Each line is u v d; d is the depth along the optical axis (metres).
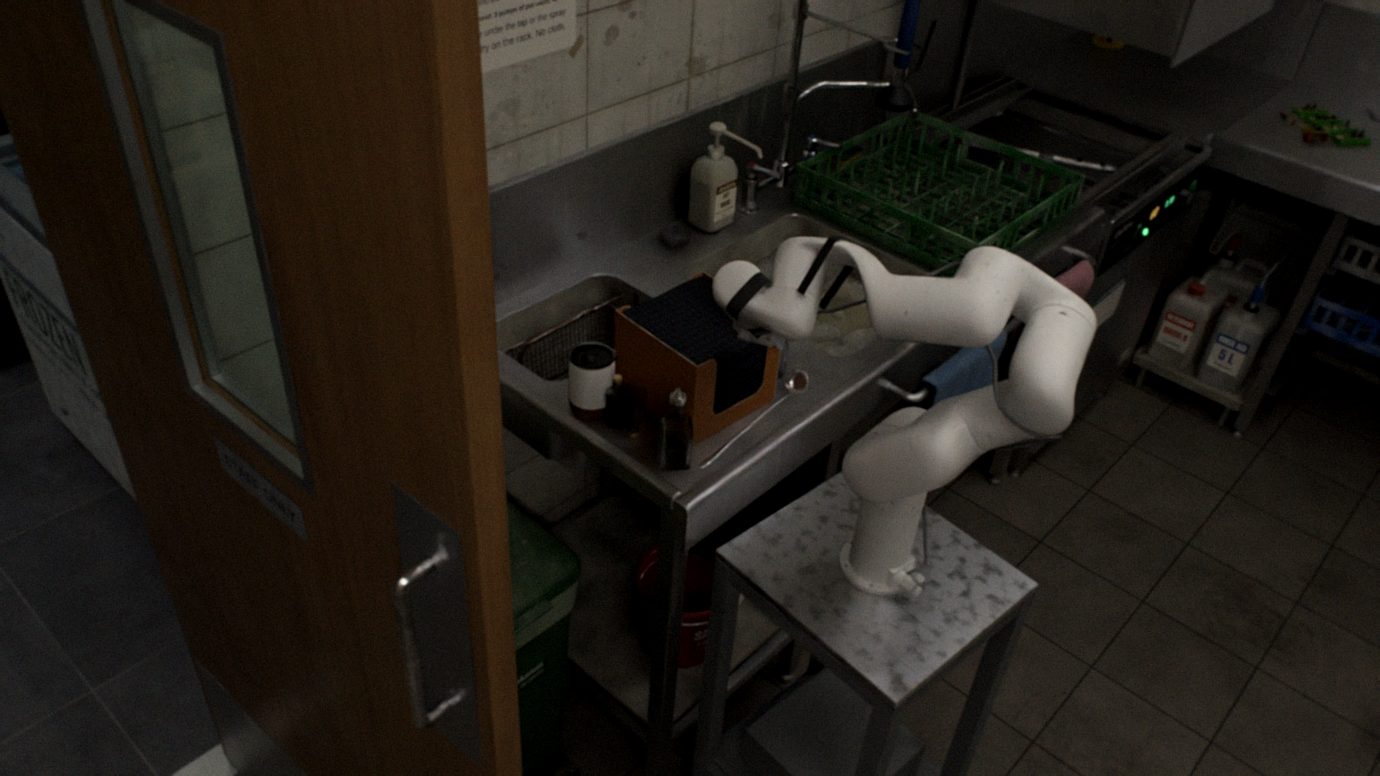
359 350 1.020
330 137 0.885
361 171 0.876
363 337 1.003
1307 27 3.368
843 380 2.030
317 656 1.535
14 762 2.257
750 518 2.682
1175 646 2.715
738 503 1.822
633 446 1.841
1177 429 3.423
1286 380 3.325
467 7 0.745
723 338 1.835
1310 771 2.448
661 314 1.871
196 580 1.800
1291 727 2.541
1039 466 3.236
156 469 1.666
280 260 1.048
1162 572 2.918
